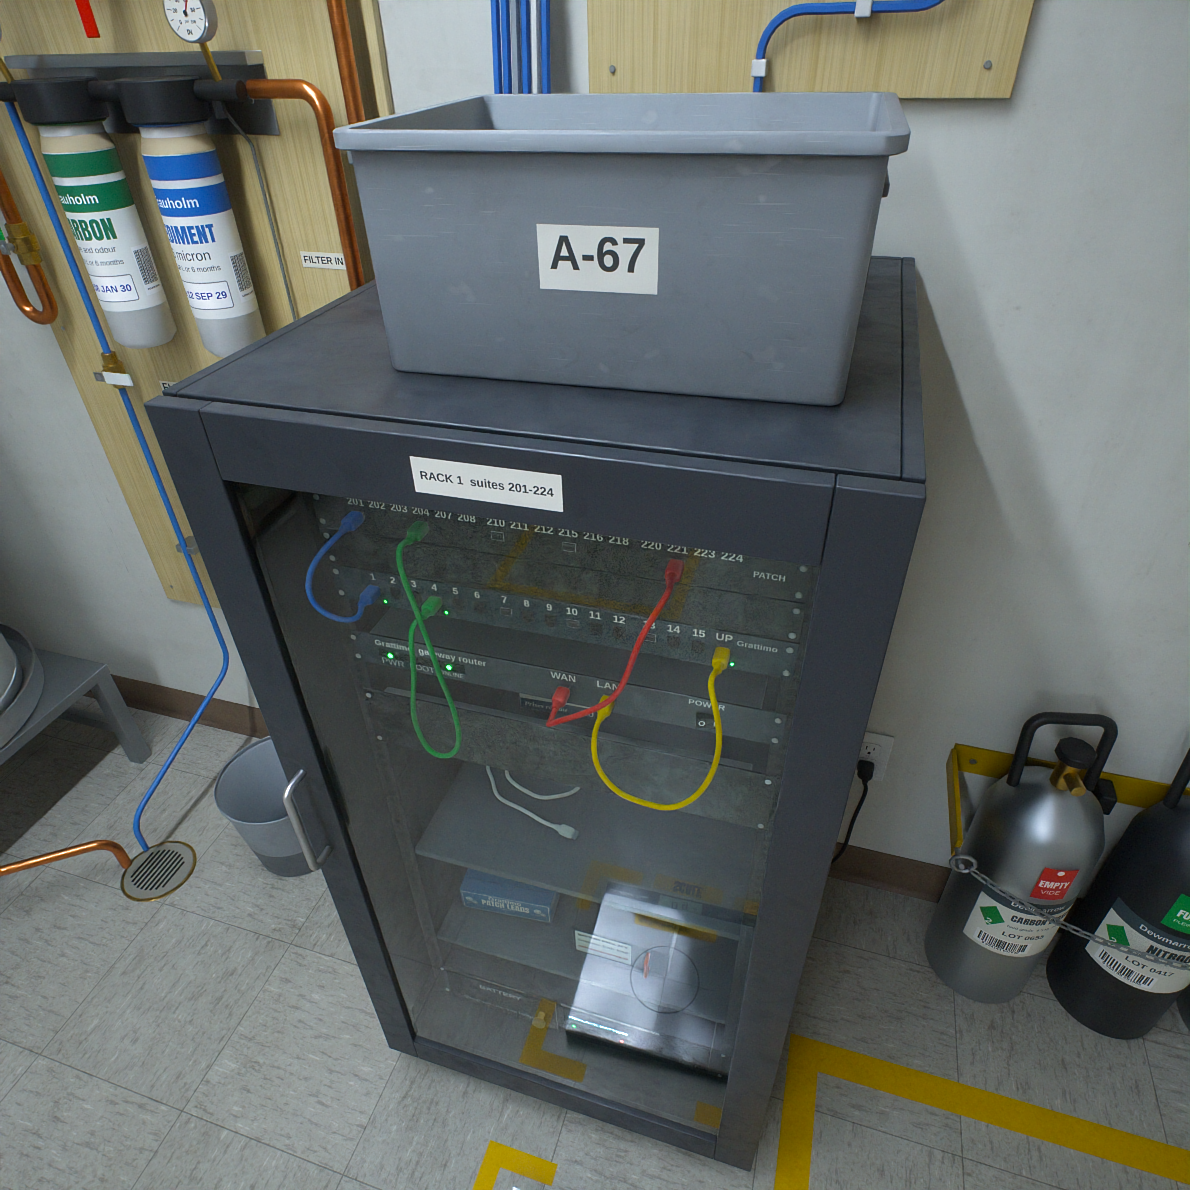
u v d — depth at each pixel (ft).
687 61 2.904
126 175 3.869
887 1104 4.228
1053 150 2.774
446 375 2.188
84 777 6.214
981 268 3.048
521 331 2.042
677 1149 4.085
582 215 1.832
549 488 1.862
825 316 1.821
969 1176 3.960
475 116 2.514
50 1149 4.157
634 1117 3.853
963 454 3.478
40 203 4.114
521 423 1.919
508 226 1.892
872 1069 4.366
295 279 3.920
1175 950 3.894
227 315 3.757
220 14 3.303
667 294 1.887
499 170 1.823
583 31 2.993
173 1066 4.473
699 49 2.872
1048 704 4.086
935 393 3.366
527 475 1.860
